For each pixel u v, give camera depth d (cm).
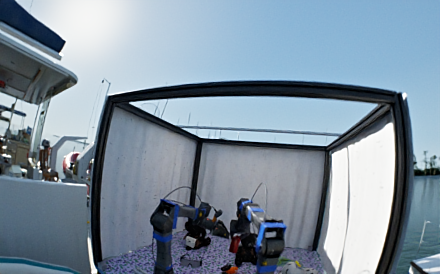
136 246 94.2
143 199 107.6
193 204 164.1
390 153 44.2
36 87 188.2
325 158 136.6
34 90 202.5
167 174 132.8
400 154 33.4
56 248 72.9
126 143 92.9
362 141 71.8
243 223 76.2
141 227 103.3
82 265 91.2
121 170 89.2
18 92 208.8
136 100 70.6
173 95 61.7
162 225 56.8
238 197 157.7
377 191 51.0
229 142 165.7
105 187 77.6
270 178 152.5
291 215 138.1
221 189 163.3
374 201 51.5
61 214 85.8
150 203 112.3
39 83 172.3
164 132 127.1
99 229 65.3
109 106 74.4
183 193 157.0
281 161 151.9
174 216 62.5
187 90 59.1
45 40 202.9
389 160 44.4
